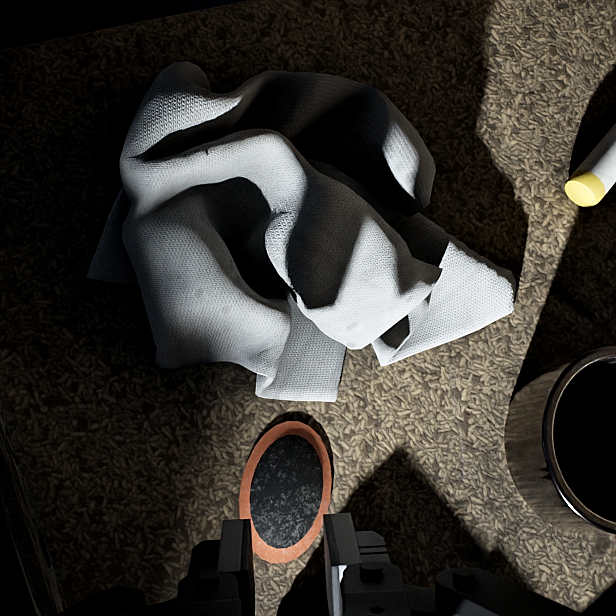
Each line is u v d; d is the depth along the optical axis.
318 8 0.353
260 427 0.322
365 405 0.334
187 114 0.287
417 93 0.359
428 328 0.343
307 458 0.323
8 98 0.316
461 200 0.357
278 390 0.324
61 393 0.306
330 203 0.295
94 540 0.302
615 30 0.390
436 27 0.366
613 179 0.364
